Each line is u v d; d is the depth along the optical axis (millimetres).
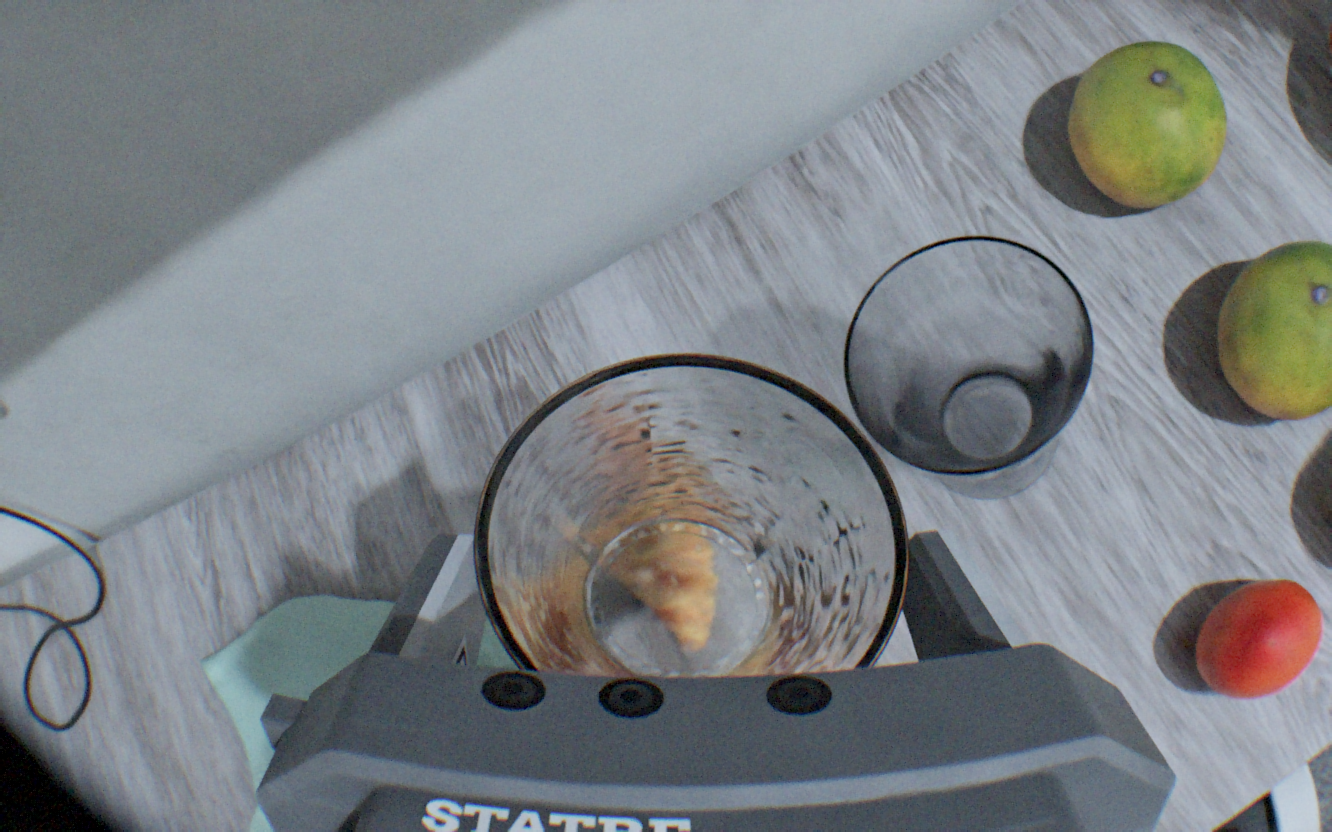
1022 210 462
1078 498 372
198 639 408
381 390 513
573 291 500
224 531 453
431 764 75
